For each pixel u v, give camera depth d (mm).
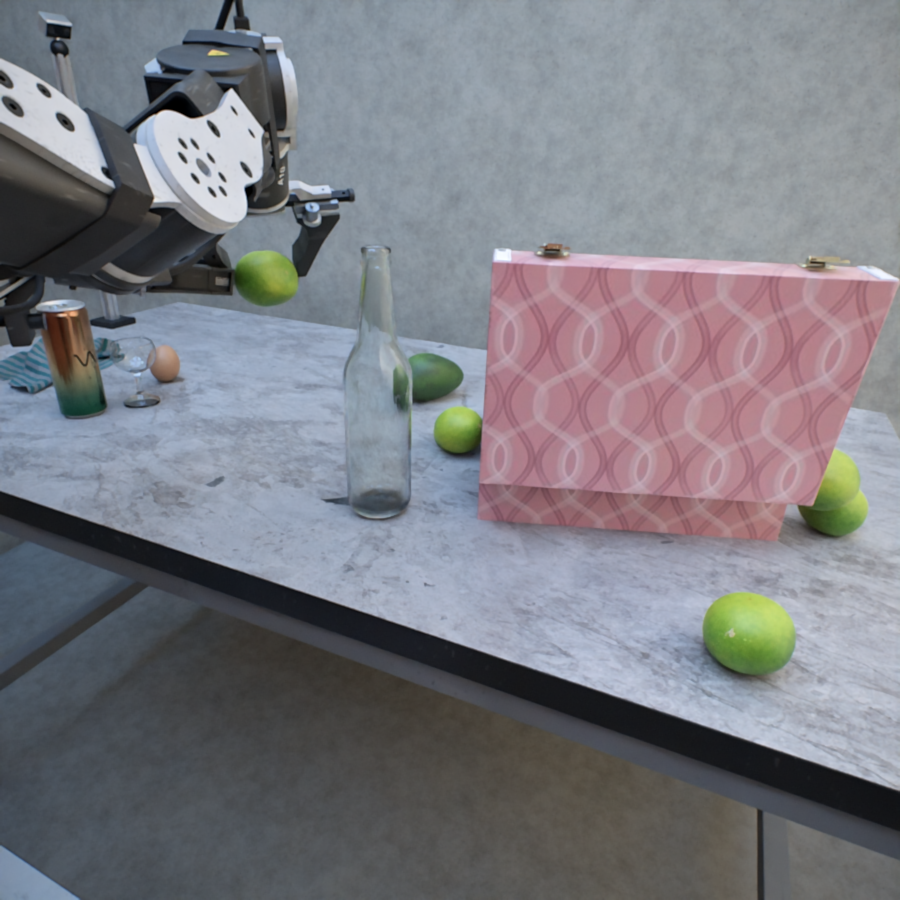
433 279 1265
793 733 422
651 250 1090
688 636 503
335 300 1372
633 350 509
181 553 584
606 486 576
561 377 526
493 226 1179
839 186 954
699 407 529
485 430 557
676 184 1037
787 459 547
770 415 528
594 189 1087
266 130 507
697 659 480
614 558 596
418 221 1231
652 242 1084
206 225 313
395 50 1125
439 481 721
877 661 485
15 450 753
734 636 445
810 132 943
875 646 500
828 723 430
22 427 812
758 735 419
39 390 924
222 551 584
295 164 1285
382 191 1236
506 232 1174
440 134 1151
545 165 1103
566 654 480
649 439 548
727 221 1029
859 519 619
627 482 572
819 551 619
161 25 1281
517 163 1119
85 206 257
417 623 505
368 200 1254
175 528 615
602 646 489
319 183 1281
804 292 475
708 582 568
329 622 538
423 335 1322
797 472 553
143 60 1327
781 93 938
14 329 565
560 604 533
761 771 421
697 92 978
